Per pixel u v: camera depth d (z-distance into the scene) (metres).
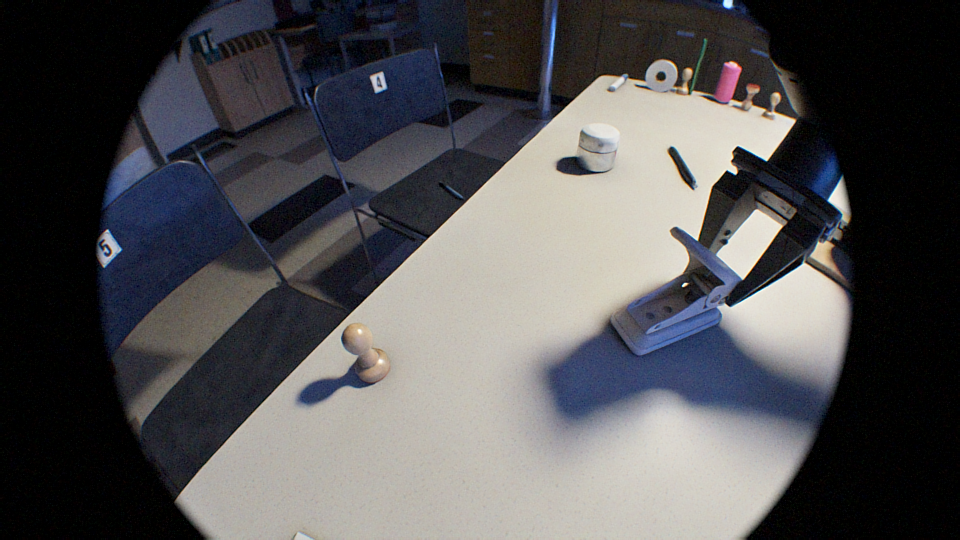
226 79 2.338
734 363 0.278
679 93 0.779
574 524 0.206
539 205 0.459
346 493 0.225
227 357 0.647
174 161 0.552
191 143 2.545
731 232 0.288
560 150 0.571
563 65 2.421
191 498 0.214
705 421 0.246
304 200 1.875
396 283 0.369
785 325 0.300
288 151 2.382
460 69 3.527
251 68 2.470
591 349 0.299
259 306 0.735
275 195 1.941
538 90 2.422
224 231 0.667
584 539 0.199
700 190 0.471
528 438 0.248
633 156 0.548
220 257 1.563
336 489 0.227
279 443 0.250
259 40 2.456
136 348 1.185
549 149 0.575
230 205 0.664
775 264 0.232
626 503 0.212
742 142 0.587
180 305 1.348
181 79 2.254
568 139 0.601
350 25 2.631
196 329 1.251
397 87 1.011
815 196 0.203
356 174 2.050
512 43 2.509
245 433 0.256
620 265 0.371
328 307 0.727
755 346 0.288
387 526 0.210
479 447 0.246
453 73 3.568
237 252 1.582
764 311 0.314
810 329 0.293
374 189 1.911
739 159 0.249
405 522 0.211
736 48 1.736
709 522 0.195
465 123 2.522
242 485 0.226
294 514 0.214
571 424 0.254
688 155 0.549
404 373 0.292
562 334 0.312
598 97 0.760
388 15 2.460
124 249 0.508
